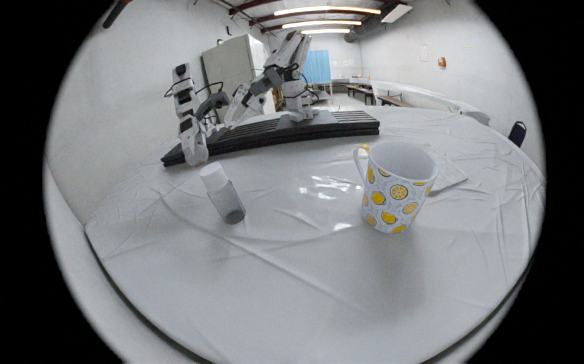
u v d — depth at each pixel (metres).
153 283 0.117
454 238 0.117
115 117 0.575
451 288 0.072
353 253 0.150
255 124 0.471
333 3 2.203
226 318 0.098
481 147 0.258
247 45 1.490
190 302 0.108
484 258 0.068
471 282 0.060
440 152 0.273
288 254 0.162
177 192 0.300
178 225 0.215
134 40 0.444
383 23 2.235
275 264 0.153
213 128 0.475
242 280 0.139
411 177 0.167
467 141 0.300
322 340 0.077
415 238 0.141
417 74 2.414
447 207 0.157
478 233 0.099
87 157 0.351
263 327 0.093
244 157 0.378
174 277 0.134
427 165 0.134
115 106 0.547
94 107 0.335
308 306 0.110
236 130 0.457
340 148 0.343
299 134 0.395
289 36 0.277
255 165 0.336
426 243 0.130
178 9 0.728
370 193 0.153
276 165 0.322
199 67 1.582
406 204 0.121
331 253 0.155
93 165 0.413
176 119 1.342
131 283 0.102
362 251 0.149
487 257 0.066
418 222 0.156
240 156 0.387
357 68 5.880
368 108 0.603
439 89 1.876
